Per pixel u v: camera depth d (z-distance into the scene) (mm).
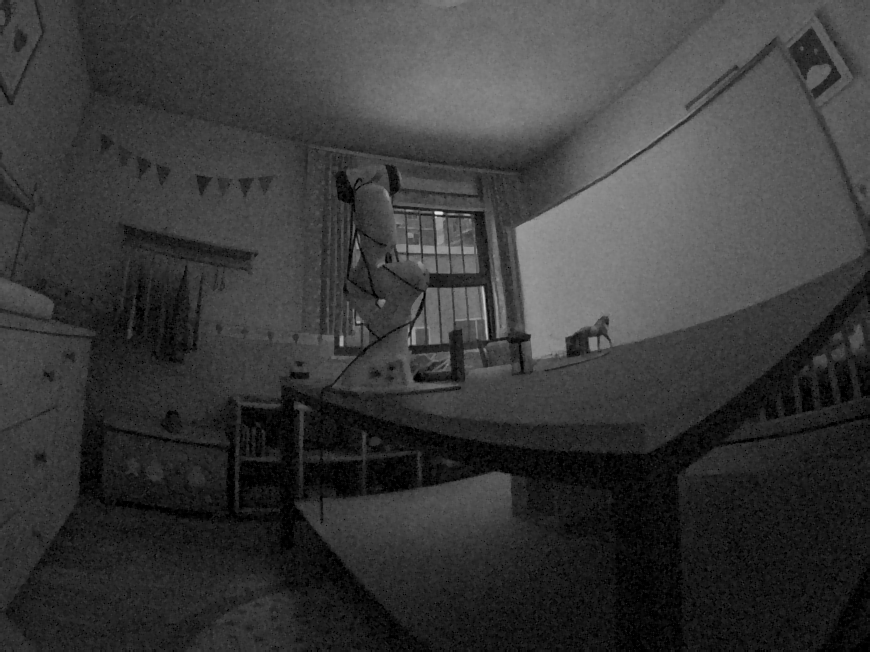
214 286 2081
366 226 1211
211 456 1262
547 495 766
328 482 1538
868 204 983
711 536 337
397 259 1341
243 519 1085
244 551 794
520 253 2201
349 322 2182
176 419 1384
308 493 1294
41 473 511
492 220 2995
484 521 809
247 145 2876
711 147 1329
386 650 311
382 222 1210
